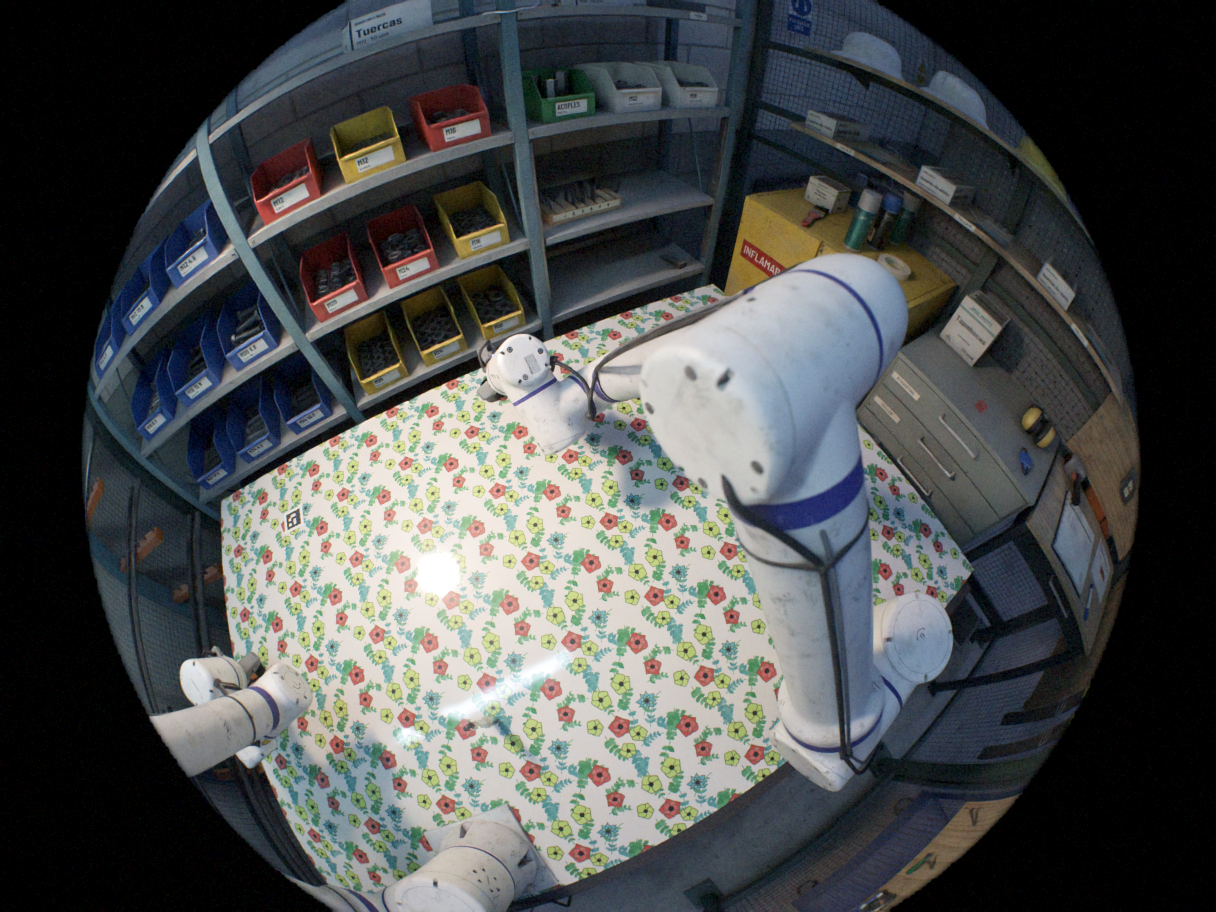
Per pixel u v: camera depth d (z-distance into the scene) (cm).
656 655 79.3
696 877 102.3
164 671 76.1
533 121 84.1
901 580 85.3
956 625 128.5
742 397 20.1
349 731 67.7
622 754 68.8
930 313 107.2
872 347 24.4
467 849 47.5
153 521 107.3
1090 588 60.4
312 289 90.6
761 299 24.3
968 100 48.5
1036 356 87.2
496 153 107.7
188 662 42.8
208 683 43.5
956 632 127.0
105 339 45.3
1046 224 62.1
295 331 85.9
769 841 108.5
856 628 32.5
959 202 77.2
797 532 27.1
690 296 138.4
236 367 82.0
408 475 101.1
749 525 29.6
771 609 34.6
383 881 48.4
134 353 70.8
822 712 40.3
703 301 137.0
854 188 121.0
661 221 164.2
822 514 26.0
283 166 68.1
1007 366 102.6
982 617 147.9
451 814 60.5
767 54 112.1
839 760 43.6
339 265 98.5
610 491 99.0
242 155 60.4
